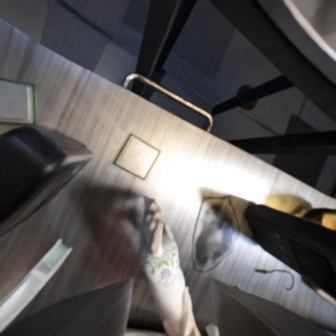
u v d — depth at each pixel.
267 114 1.350
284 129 1.402
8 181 0.071
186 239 0.215
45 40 0.956
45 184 0.080
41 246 0.175
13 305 0.142
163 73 0.979
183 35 1.133
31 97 0.160
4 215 0.072
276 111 1.368
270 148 0.491
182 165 0.205
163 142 0.197
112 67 1.048
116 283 0.079
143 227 0.138
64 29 0.972
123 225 0.194
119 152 0.185
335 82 0.234
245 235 0.236
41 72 0.162
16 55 0.158
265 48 0.237
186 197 0.210
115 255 0.195
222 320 0.074
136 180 0.193
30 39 0.159
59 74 0.166
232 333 0.065
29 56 0.160
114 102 0.181
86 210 0.183
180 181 0.206
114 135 0.184
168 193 0.204
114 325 0.068
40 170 0.073
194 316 0.228
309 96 0.270
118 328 0.072
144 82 0.238
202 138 0.209
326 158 1.541
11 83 0.155
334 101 0.259
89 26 1.000
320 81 0.242
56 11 0.961
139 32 1.064
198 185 0.213
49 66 0.164
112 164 0.186
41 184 0.076
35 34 0.944
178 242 0.212
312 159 1.502
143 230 0.137
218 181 0.219
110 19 1.024
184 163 0.206
